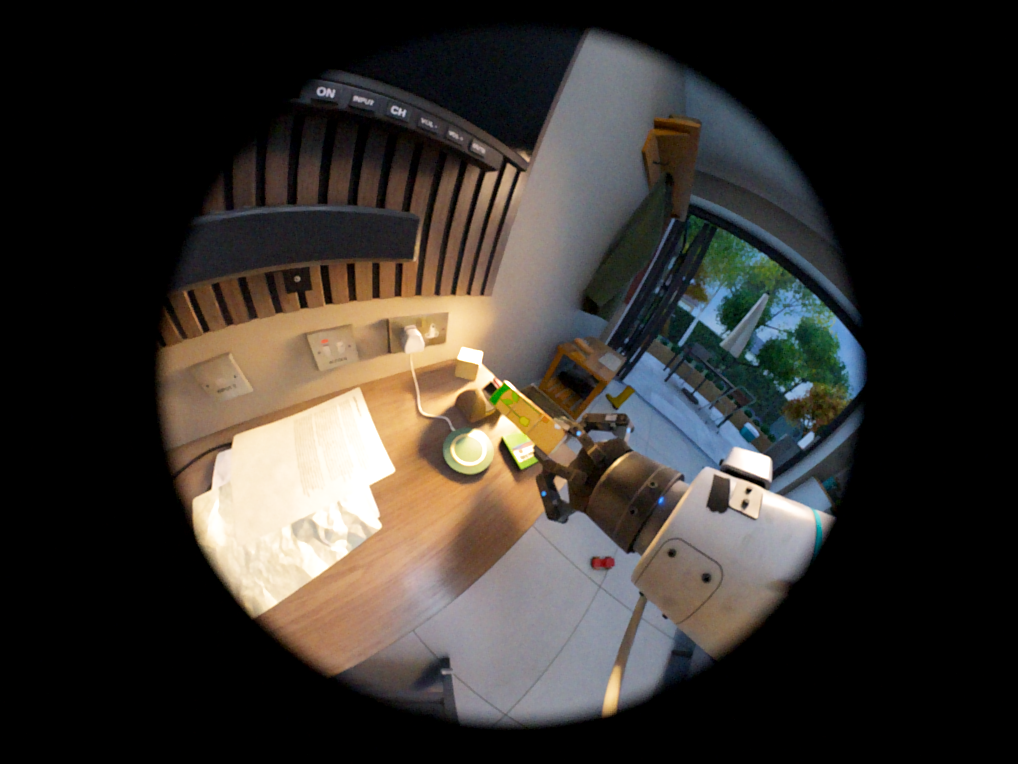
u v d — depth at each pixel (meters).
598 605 0.381
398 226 0.144
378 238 0.138
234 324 0.094
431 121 0.088
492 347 0.639
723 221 0.758
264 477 0.127
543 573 0.482
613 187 0.464
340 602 0.079
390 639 0.069
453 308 0.421
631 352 1.878
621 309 1.617
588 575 0.487
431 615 0.111
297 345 0.203
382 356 0.357
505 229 0.333
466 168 0.198
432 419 0.354
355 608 0.082
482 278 0.387
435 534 0.199
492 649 0.230
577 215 0.470
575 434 0.199
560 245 0.522
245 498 0.088
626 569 0.509
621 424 0.164
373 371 0.360
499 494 0.279
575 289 0.790
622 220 0.663
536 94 0.099
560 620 0.334
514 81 0.077
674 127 0.242
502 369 0.791
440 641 0.221
